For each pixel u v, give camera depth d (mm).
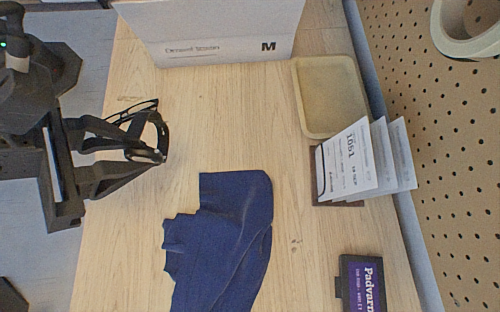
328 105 522
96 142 307
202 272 396
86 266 417
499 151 255
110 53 709
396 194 475
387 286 409
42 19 752
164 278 412
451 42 248
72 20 752
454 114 306
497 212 262
